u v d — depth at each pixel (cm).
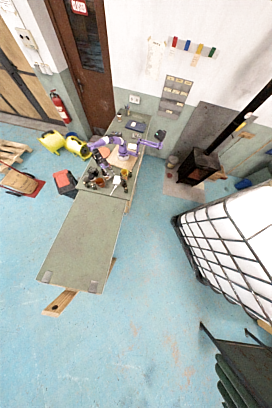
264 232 79.2
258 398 70.6
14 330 111.5
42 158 213.3
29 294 125.6
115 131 137.8
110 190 100.0
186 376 112.6
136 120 154.5
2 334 109.1
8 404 91.5
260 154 191.0
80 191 96.8
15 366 101.2
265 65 100.5
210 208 104.0
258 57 97.2
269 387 78.6
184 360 117.9
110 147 124.1
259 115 138.3
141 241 169.4
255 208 88.1
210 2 78.8
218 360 98.3
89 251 77.3
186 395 106.8
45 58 126.9
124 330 122.9
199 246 126.2
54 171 203.9
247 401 73.0
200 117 153.6
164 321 130.8
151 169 236.3
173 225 187.4
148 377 109.2
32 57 128.0
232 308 144.9
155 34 97.2
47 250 147.7
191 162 172.6
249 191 107.9
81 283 68.7
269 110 131.3
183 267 160.4
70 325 119.0
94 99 186.2
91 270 72.5
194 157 162.5
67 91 159.0
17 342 108.1
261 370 90.0
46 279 67.0
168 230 182.4
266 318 74.0
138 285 143.9
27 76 176.0
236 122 116.9
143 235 173.8
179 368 114.7
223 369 92.3
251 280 78.1
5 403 91.5
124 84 137.1
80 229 83.0
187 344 124.0
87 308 127.2
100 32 117.7
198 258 139.8
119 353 114.3
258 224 81.7
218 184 242.8
